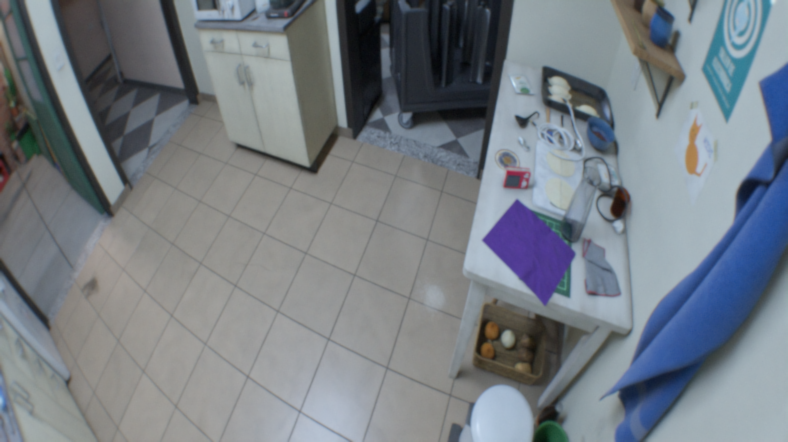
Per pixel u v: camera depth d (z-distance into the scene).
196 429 1.388
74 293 1.734
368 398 1.529
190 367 1.561
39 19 1.104
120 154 2.563
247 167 2.374
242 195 2.226
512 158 1.248
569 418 1.211
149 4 2.392
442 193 2.214
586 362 1.102
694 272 0.489
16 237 2.000
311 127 2.115
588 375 1.143
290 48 1.704
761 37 0.361
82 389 1.378
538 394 1.510
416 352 1.653
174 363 1.563
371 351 1.657
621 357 0.907
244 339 1.670
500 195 1.149
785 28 0.276
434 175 2.301
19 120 2.532
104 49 3.789
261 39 1.709
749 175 0.339
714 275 0.392
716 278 0.384
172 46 2.508
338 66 2.166
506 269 0.991
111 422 1.317
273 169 2.354
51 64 1.303
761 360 0.311
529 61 1.667
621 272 0.970
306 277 1.883
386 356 1.643
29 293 1.675
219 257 1.948
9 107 2.454
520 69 1.611
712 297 0.388
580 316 0.915
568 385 1.335
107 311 1.690
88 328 1.605
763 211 0.284
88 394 1.371
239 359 1.609
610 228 1.068
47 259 1.879
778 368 0.262
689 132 0.695
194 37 2.461
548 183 1.163
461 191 2.223
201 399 1.474
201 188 2.272
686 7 0.709
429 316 1.757
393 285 1.858
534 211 1.106
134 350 1.573
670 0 0.822
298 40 1.753
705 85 0.614
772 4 0.306
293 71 1.786
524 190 1.162
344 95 2.290
